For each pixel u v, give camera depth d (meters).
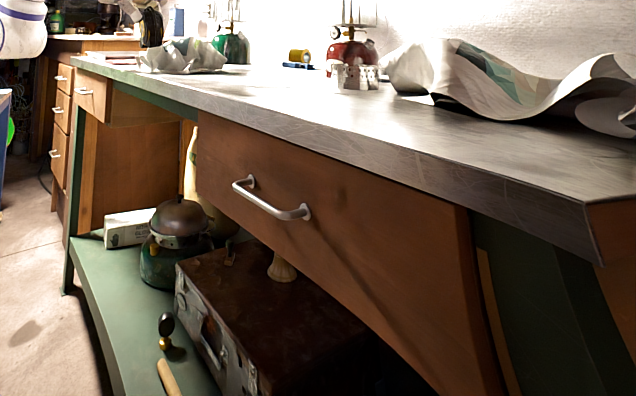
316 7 1.514
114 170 2.077
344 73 0.775
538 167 0.323
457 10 1.073
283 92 0.696
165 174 2.220
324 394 0.875
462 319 0.331
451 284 0.336
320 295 1.057
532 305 0.314
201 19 2.314
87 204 1.847
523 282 0.316
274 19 1.727
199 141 0.711
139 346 1.067
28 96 4.344
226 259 1.176
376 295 0.392
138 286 1.293
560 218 0.272
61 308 1.506
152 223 1.362
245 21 1.421
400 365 1.063
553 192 0.276
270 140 0.542
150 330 1.115
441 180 0.332
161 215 1.353
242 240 1.590
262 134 0.557
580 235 0.267
